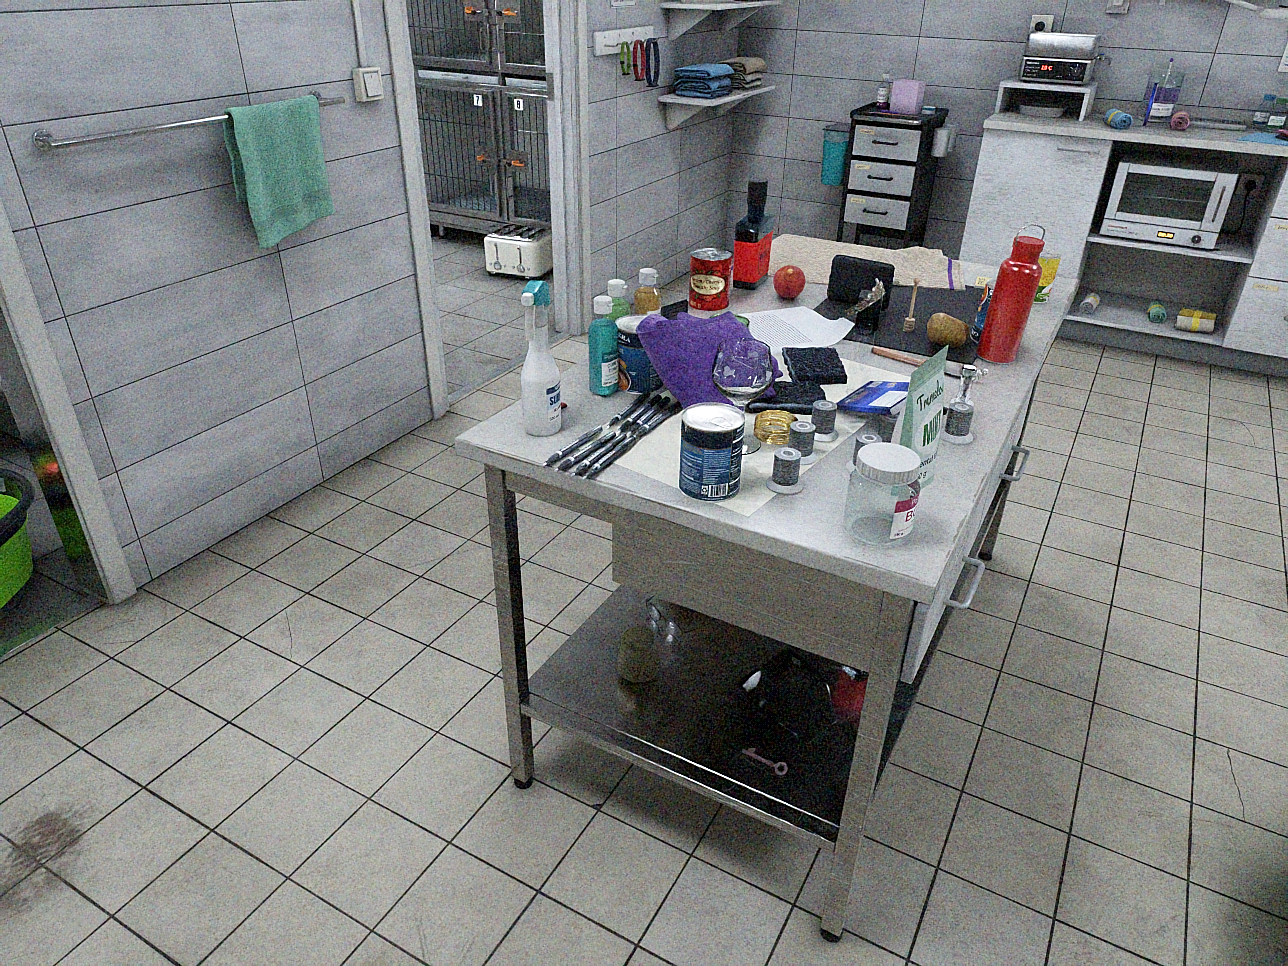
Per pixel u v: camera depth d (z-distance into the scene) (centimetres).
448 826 173.1
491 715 198.3
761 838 171.8
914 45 415.4
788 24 438.4
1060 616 231.2
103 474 218.2
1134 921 158.2
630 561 141.9
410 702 201.3
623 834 172.1
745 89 425.2
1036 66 372.9
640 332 145.7
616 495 128.3
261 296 244.5
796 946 153.3
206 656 213.3
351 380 282.1
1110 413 334.9
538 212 498.5
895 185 402.3
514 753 176.5
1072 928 156.9
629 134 387.2
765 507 123.8
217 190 224.8
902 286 206.3
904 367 166.6
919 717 199.8
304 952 151.0
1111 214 368.5
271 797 178.3
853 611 124.7
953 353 172.0
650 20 378.0
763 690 172.4
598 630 186.8
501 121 461.9
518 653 163.1
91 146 195.8
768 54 449.4
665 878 164.1
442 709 199.6
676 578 138.6
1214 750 192.7
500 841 170.4
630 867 166.0
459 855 167.6
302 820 173.8
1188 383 359.7
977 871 166.4
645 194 413.0
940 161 432.0
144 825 172.2
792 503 124.8
